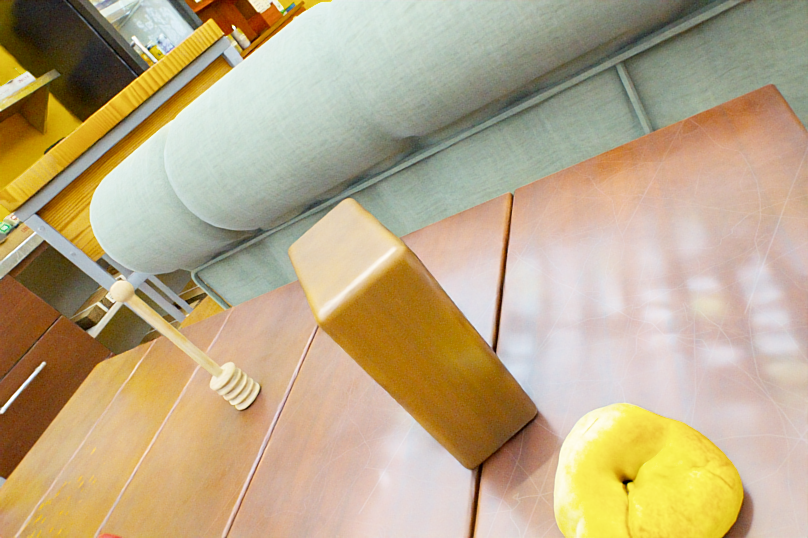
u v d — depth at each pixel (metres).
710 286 0.187
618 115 0.417
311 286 0.168
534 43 0.340
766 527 0.129
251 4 3.637
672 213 0.224
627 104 0.410
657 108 0.412
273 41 0.435
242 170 0.470
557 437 0.182
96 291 2.298
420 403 0.172
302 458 0.260
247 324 0.427
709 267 0.193
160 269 0.638
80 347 1.923
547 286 0.240
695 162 0.238
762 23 0.350
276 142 0.440
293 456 0.265
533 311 0.234
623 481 0.157
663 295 0.197
